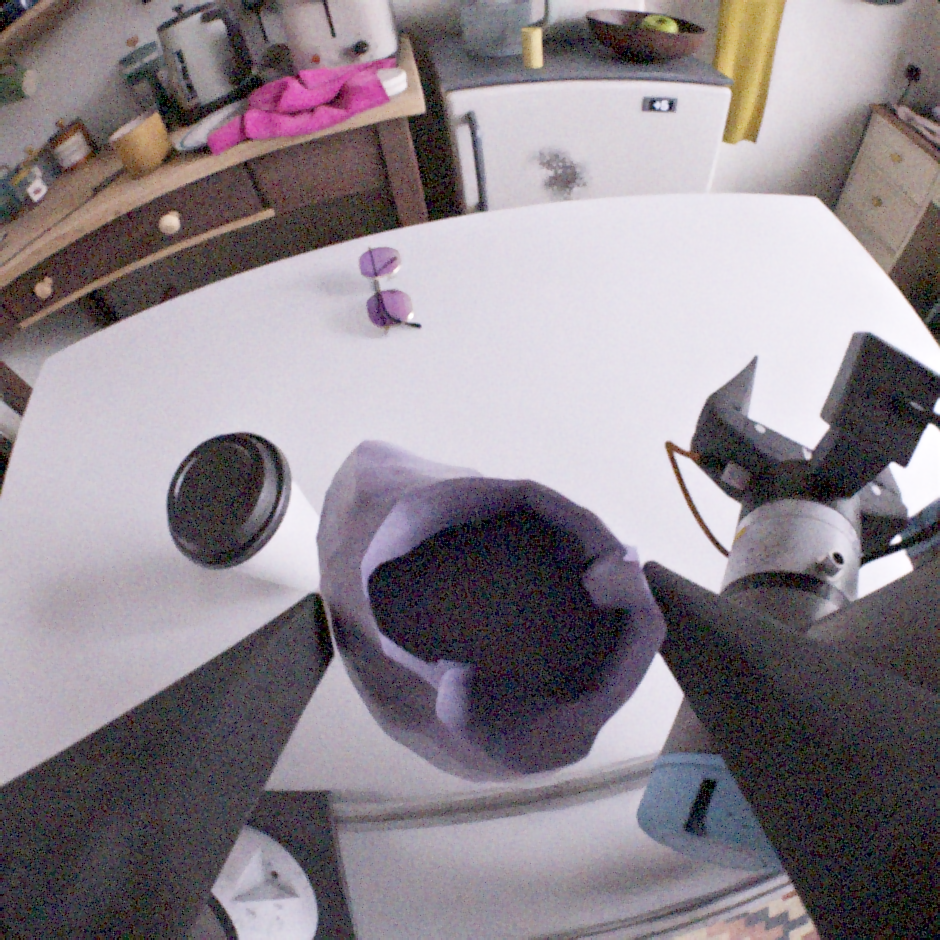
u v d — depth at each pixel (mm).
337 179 616
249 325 537
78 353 582
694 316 472
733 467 215
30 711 341
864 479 159
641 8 549
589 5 552
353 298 533
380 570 146
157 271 1145
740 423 218
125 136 456
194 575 398
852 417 147
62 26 432
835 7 561
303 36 478
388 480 112
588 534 94
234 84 577
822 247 519
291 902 224
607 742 308
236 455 273
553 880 264
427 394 458
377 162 603
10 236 606
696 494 385
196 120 595
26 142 633
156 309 590
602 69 522
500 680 137
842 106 842
